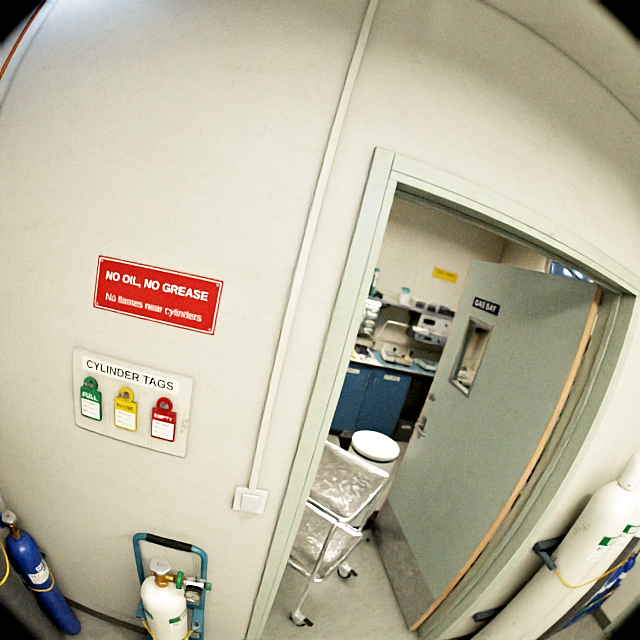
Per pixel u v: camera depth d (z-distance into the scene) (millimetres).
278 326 734
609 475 1056
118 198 626
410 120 652
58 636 585
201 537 864
